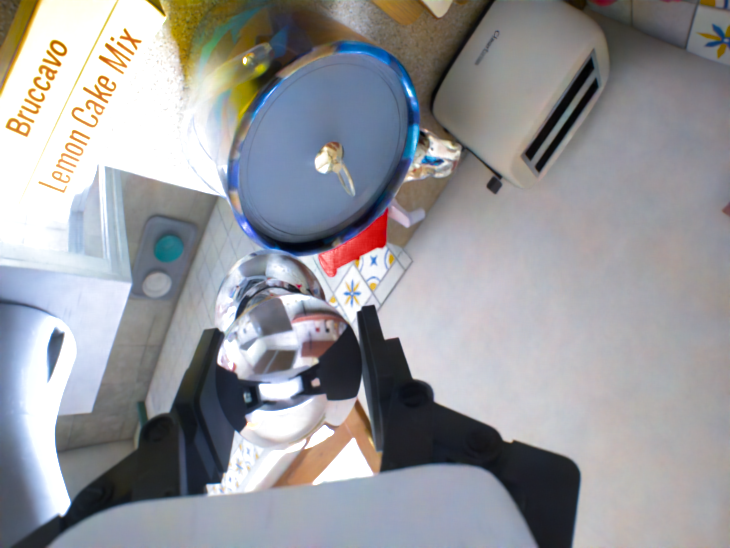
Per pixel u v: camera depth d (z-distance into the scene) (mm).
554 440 612
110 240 638
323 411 120
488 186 589
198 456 97
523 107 493
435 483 67
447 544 55
